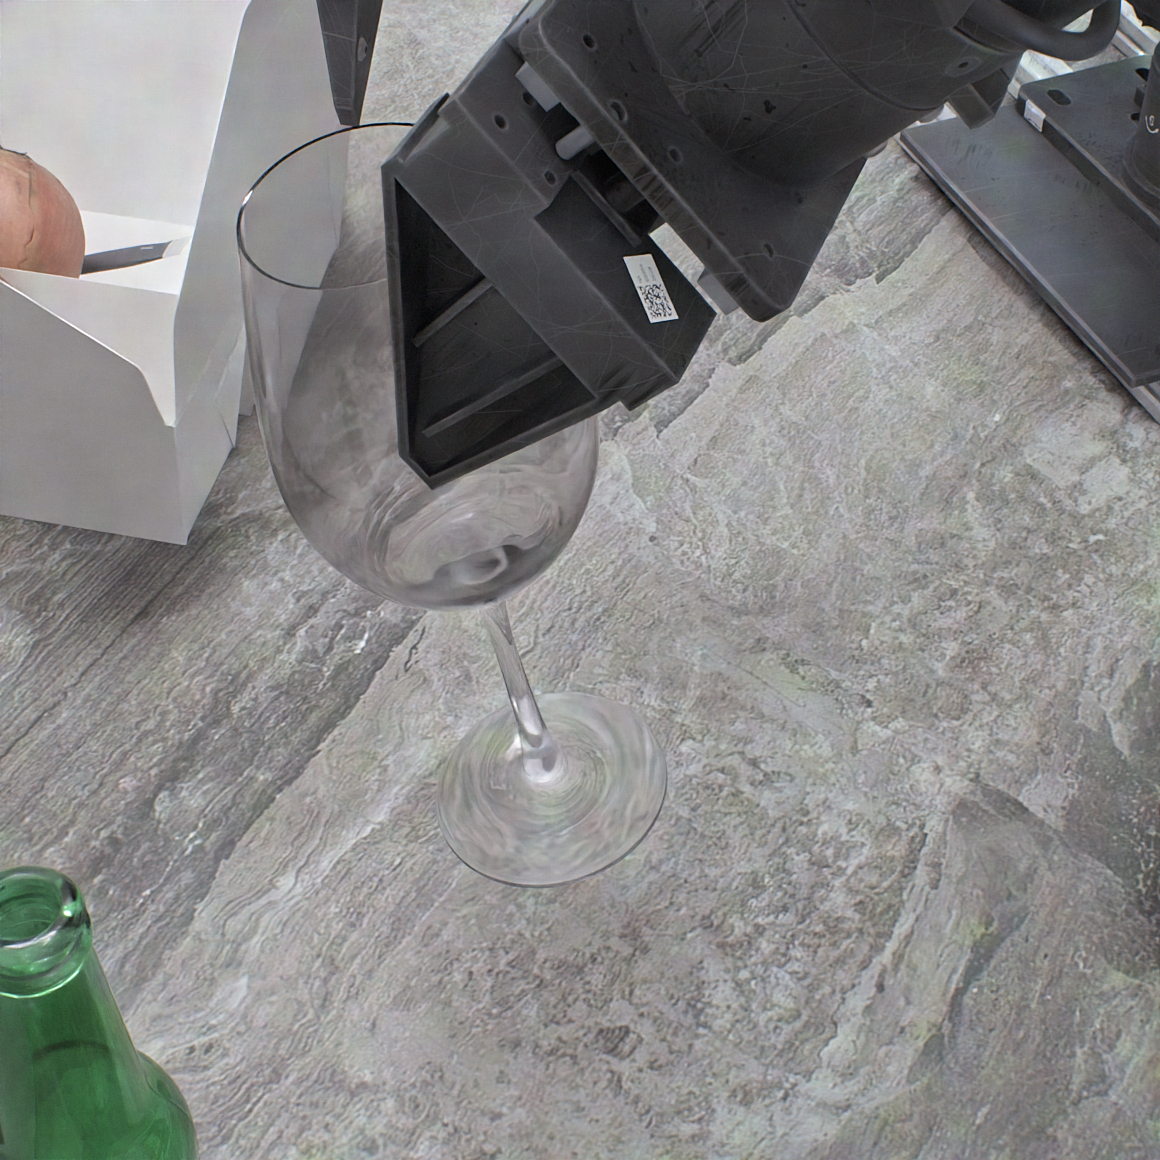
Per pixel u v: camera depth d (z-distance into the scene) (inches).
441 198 17.24
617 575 33.36
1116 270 37.19
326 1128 26.59
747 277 17.24
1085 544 33.98
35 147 39.04
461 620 32.65
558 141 17.21
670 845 29.72
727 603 32.97
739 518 34.29
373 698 31.53
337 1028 27.60
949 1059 27.40
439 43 43.94
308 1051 27.35
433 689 31.66
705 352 37.17
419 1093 26.95
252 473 34.87
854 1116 26.81
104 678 31.73
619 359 17.62
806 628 32.63
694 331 17.94
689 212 17.05
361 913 28.85
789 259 17.70
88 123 38.59
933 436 35.72
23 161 35.39
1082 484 34.96
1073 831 29.99
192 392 31.69
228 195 31.34
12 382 31.04
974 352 37.27
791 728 31.23
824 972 28.30
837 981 28.20
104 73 38.03
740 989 28.09
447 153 16.96
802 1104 26.92
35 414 31.66
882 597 33.11
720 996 28.01
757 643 32.40
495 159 16.84
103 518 33.55
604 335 17.52
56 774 30.45
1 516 34.09
